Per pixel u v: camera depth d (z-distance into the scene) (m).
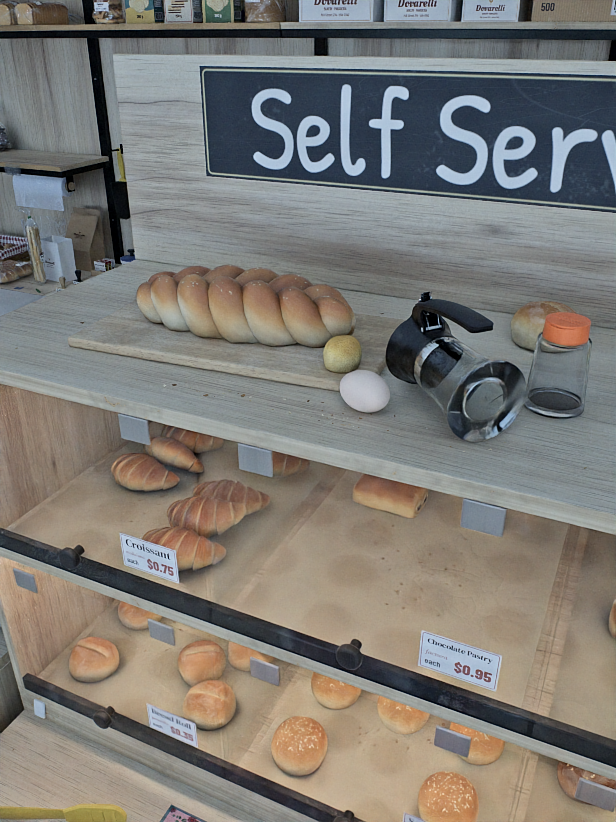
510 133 0.935
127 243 3.249
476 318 0.682
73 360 0.894
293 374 0.826
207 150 1.132
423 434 0.730
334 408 0.780
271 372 0.835
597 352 0.915
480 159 0.964
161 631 0.960
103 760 1.164
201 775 1.093
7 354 0.911
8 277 3.016
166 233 1.233
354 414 0.768
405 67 0.956
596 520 0.618
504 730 0.786
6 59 3.104
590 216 0.937
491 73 0.914
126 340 0.915
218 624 0.917
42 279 2.998
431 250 1.047
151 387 0.827
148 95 1.136
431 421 0.754
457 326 0.995
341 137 1.032
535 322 0.900
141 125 1.164
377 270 1.097
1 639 1.263
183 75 1.096
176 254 1.243
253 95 1.061
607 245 0.943
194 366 0.871
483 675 0.754
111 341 0.912
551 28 1.926
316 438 0.723
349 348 0.813
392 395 0.808
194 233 1.209
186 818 1.076
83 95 3.016
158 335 0.929
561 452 0.699
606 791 0.746
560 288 0.992
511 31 1.974
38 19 2.645
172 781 1.132
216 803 1.099
